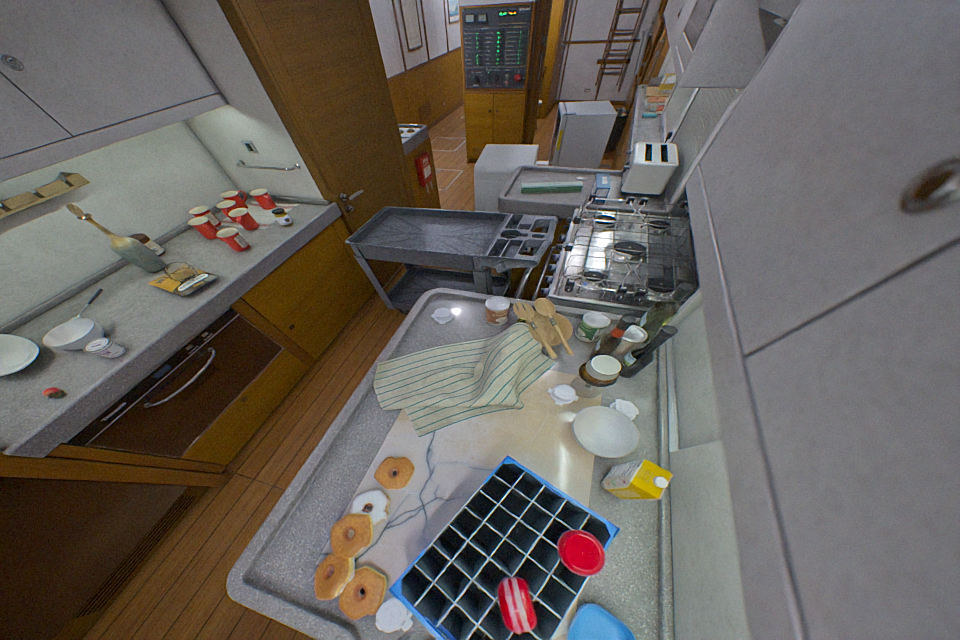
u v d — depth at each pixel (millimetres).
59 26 916
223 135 1546
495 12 2799
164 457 1280
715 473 581
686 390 818
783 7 708
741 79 1016
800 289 254
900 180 201
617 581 626
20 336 1191
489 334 1073
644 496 587
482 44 3021
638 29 4623
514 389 882
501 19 2829
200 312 1229
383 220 1854
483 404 864
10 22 842
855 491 173
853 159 242
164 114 1188
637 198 1633
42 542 995
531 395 908
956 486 136
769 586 204
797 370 233
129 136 1117
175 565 1378
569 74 5300
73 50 952
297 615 598
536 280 2177
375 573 632
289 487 752
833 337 213
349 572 614
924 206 181
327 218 1718
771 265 298
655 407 866
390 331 2230
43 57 906
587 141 2982
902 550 147
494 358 916
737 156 438
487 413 877
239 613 1260
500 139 3753
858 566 161
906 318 174
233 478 1612
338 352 2128
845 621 159
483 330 1086
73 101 980
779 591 197
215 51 1202
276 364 1702
